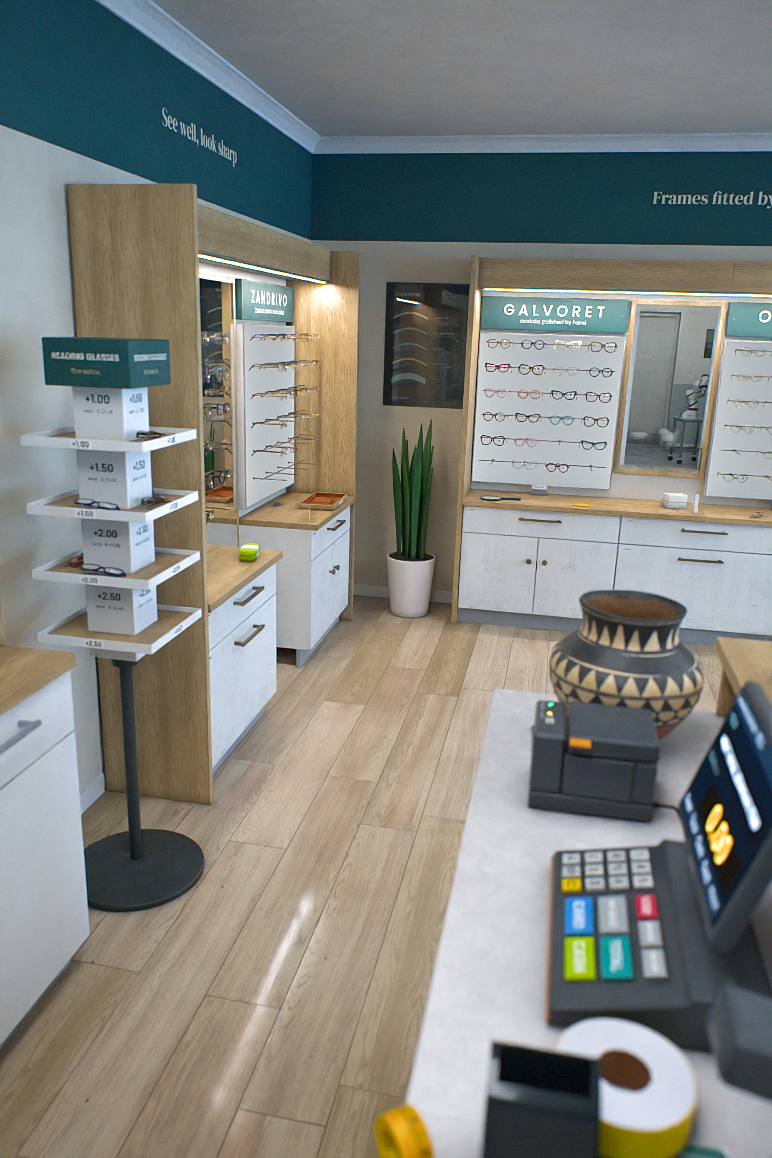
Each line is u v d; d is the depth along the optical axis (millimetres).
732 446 4952
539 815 1412
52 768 2070
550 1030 976
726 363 4843
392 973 2361
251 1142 1859
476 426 5208
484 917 1161
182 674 3033
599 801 1399
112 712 3133
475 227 4974
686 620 4934
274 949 2437
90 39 2736
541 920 1159
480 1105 878
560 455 5156
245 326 4073
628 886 1150
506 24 3055
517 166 4846
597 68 3522
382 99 4101
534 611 5097
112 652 2488
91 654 2504
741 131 4498
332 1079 2021
